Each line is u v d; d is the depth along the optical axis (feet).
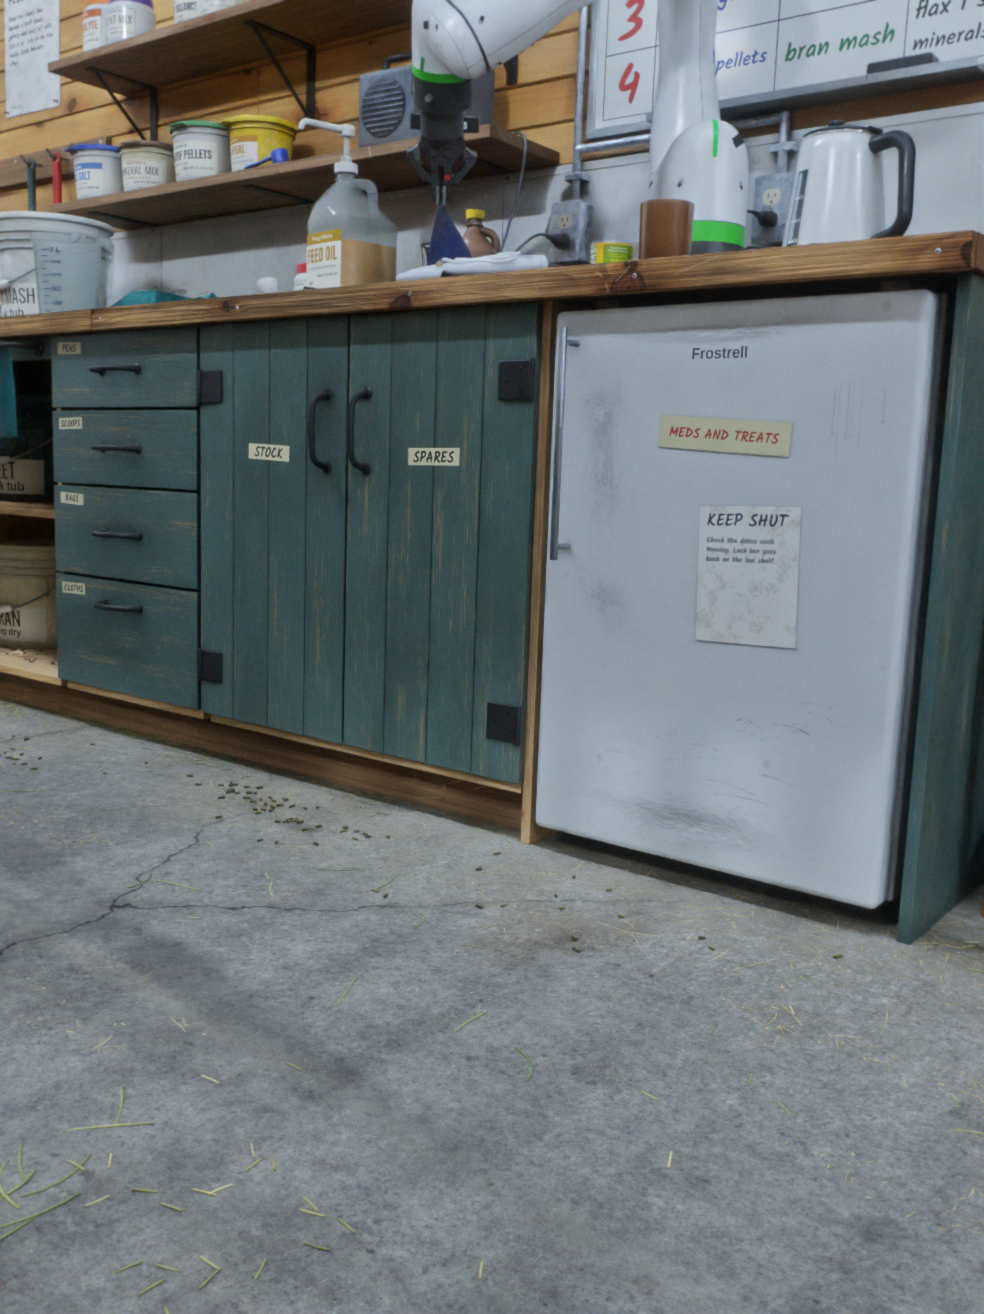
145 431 7.966
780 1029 4.369
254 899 5.483
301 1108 3.716
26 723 8.914
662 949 5.071
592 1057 4.108
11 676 9.736
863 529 5.087
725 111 7.128
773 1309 2.889
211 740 8.263
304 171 8.527
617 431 5.771
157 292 9.164
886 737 5.123
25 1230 3.084
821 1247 3.130
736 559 5.454
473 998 4.535
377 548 6.798
